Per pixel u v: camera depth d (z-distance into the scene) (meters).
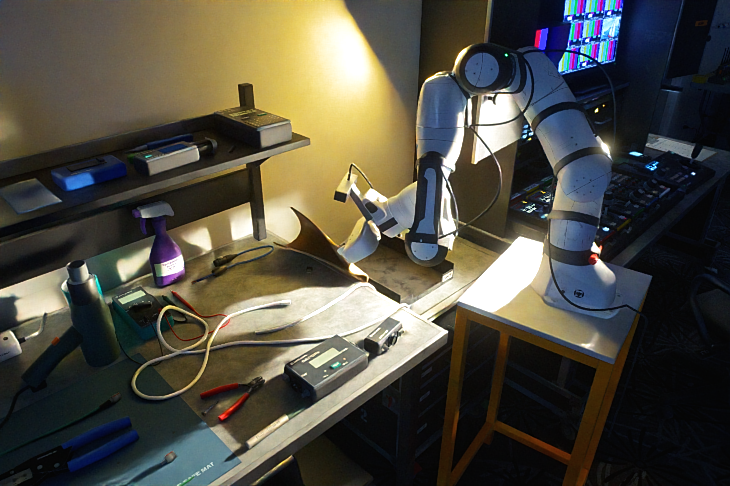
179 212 1.407
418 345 1.213
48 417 1.012
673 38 2.444
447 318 1.677
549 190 2.084
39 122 1.159
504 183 1.837
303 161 1.741
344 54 1.702
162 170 1.134
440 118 1.193
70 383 1.095
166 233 1.368
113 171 1.096
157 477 0.902
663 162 2.452
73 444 0.936
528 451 2.031
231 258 1.514
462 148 1.913
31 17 1.078
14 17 1.057
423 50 1.886
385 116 1.939
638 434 2.100
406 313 1.317
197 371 1.133
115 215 1.285
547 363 1.979
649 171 2.359
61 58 1.145
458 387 1.467
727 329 1.886
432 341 1.224
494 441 2.073
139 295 1.302
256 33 1.457
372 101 1.866
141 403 1.048
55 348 1.072
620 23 2.513
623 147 2.678
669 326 2.702
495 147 1.599
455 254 1.888
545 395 2.034
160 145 1.262
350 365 1.099
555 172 1.188
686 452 2.022
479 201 1.940
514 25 1.450
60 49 1.137
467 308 1.337
